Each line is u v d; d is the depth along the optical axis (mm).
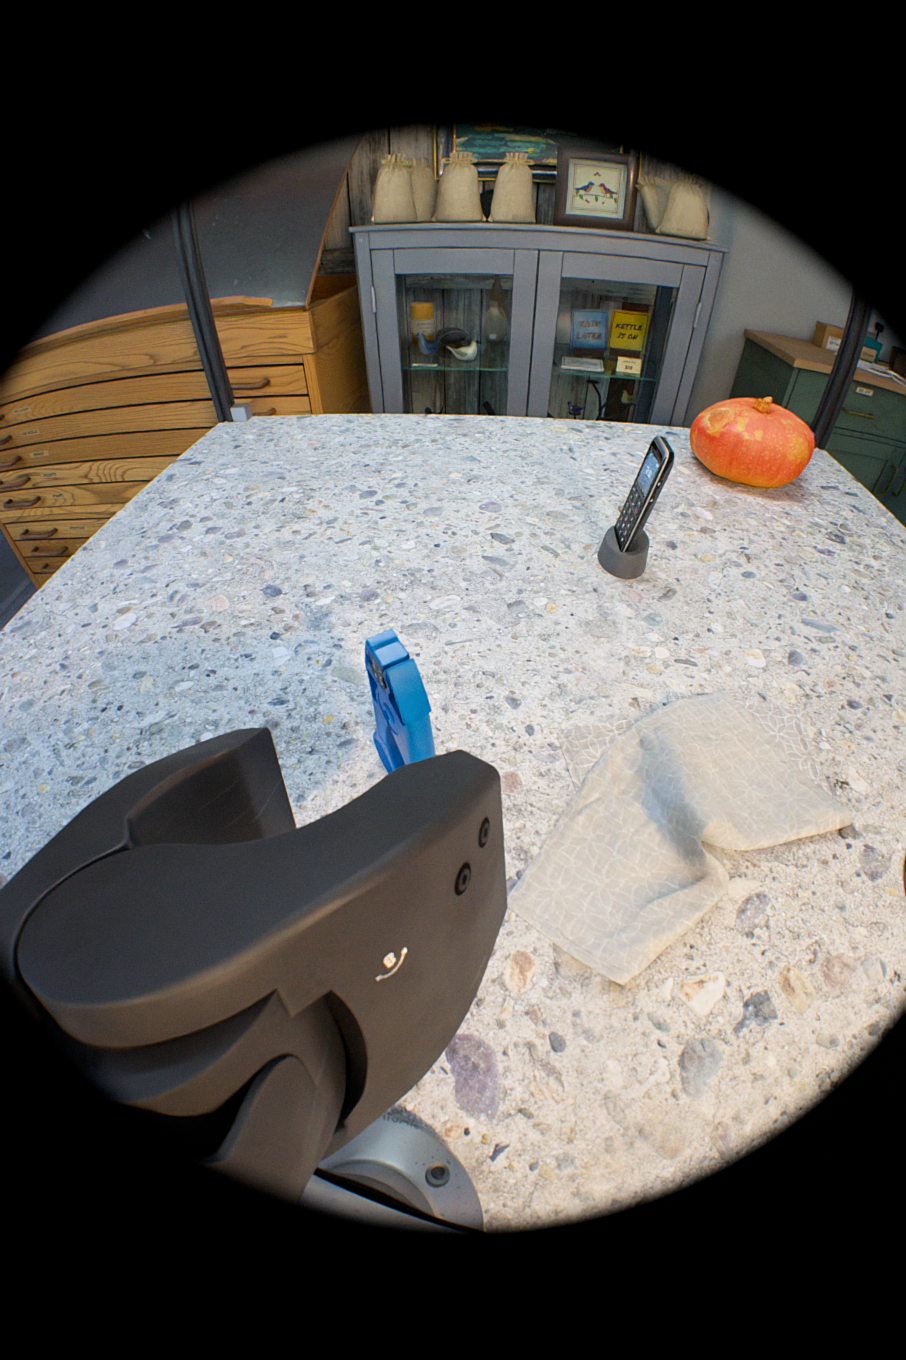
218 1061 70
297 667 420
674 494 650
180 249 637
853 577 525
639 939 260
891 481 1474
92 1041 69
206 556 542
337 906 87
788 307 1507
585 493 645
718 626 460
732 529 589
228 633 450
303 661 425
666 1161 192
